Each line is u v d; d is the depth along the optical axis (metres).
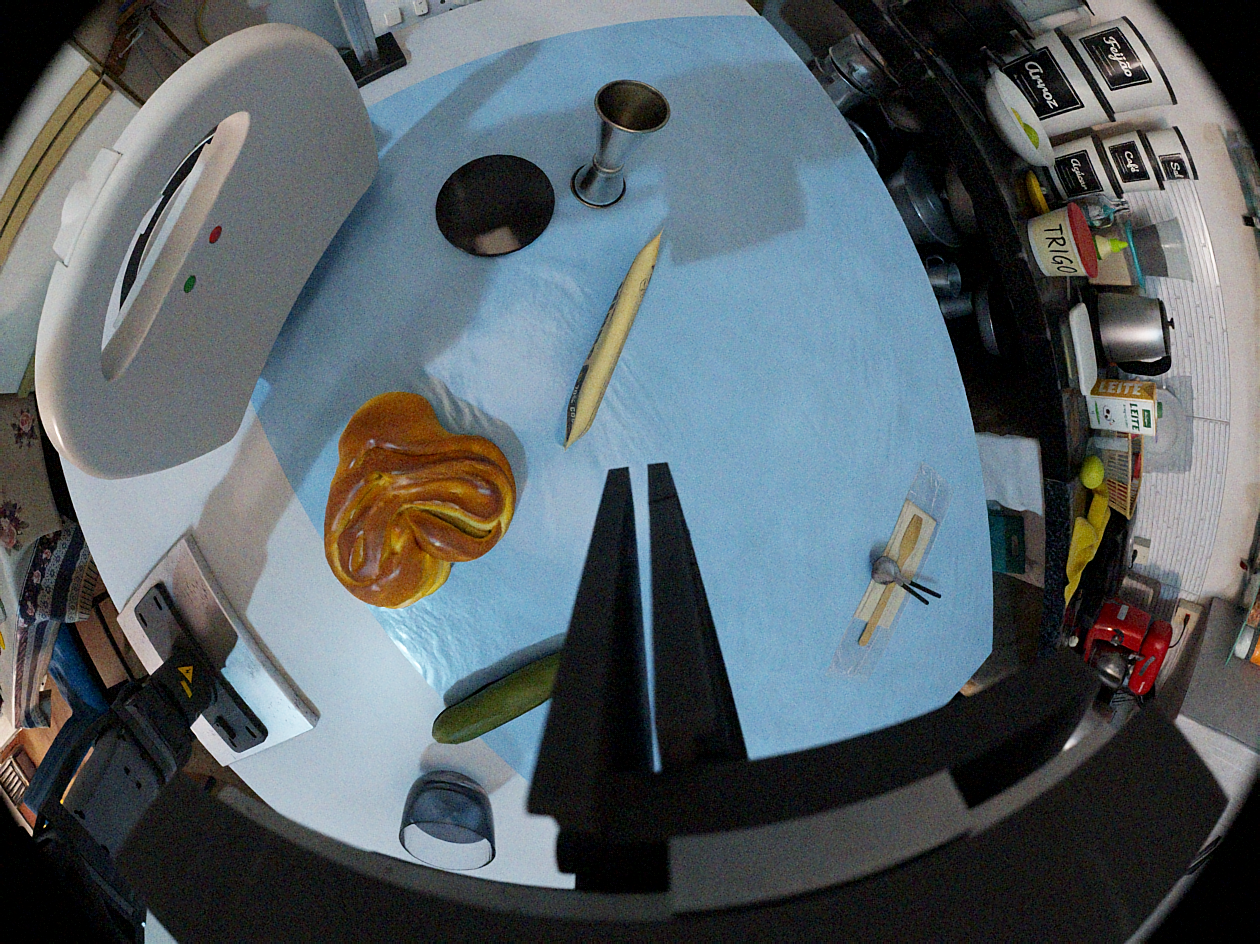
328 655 0.301
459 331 0.298
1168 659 0.472
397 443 0.258
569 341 0.318
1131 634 0.543
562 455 0.328
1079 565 0.561
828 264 0.360
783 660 0.404
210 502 0.259
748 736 0.411
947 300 0.828
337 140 0.151
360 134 0.167
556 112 0.286
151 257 0.085
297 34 0.066
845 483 0.392
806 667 0.414
